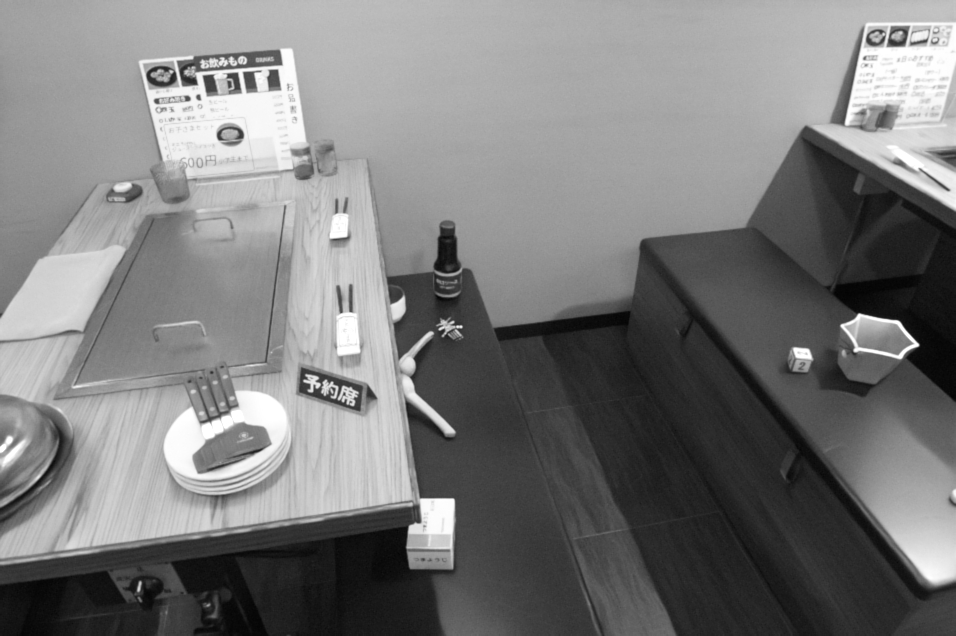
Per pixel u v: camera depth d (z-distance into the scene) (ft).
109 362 3.323
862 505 3.602
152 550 2.446
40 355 3.400
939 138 6.018
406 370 4.439
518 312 7.019
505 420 4.216
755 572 4.774
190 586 2.678
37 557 2.369
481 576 3.275
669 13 5.454
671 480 5.530
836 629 3.932
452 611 3.118
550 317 7.144
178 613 4.559
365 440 2.872
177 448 2.660
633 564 4.863
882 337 4.575
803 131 6.351
